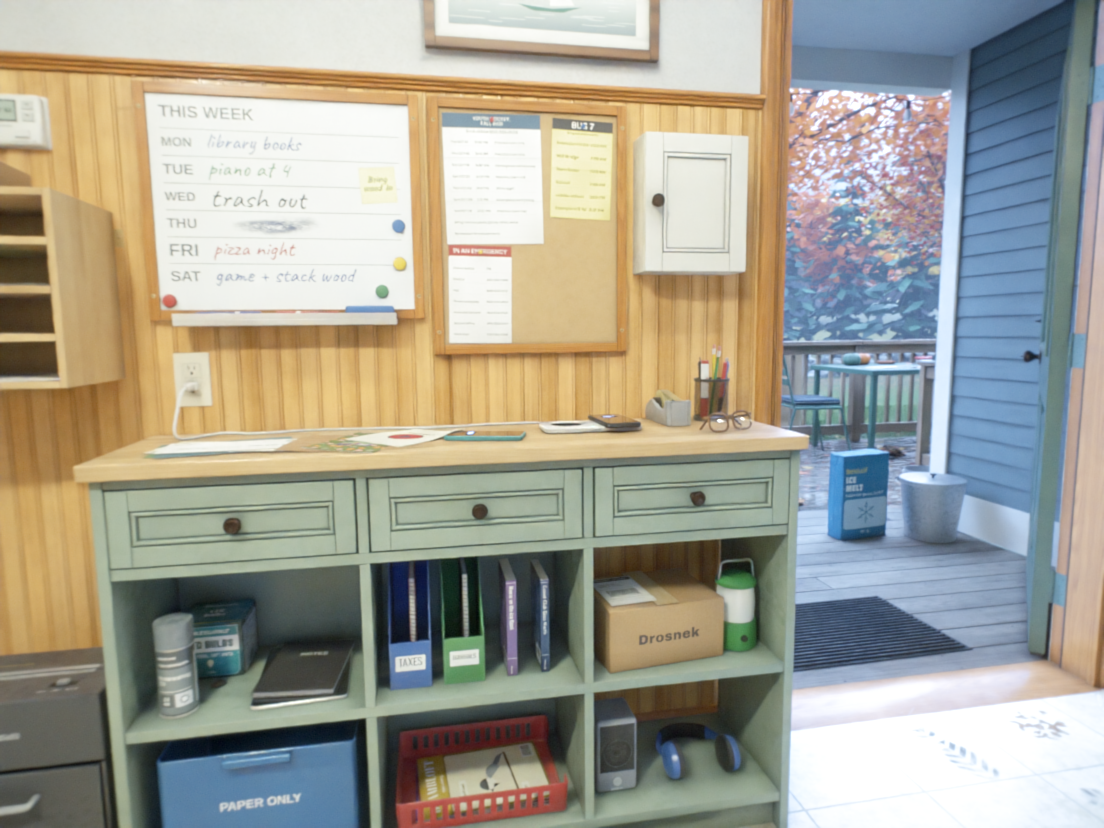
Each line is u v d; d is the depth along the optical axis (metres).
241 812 1.283
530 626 1.619
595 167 1.565
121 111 1.387
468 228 1.528
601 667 1.419
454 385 1.574
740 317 1.686
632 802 1.438
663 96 1.578
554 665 1.430
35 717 1.225
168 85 1.380
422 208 1.517
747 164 1.548
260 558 1.206
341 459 1.195
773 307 1.699
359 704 1.287
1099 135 1.982
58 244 1.189
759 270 1.679
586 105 1.540
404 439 1.335
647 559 1.712
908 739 1.799
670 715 1.763
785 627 1.421
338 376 1.524
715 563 1.750
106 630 1.172
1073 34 2.029
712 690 1.788
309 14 1.442
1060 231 2.075
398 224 1.491
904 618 2.531
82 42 1.371
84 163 1.385
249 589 1.514
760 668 1.423
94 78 1.371
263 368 1.493
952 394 3.634
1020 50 3.172
